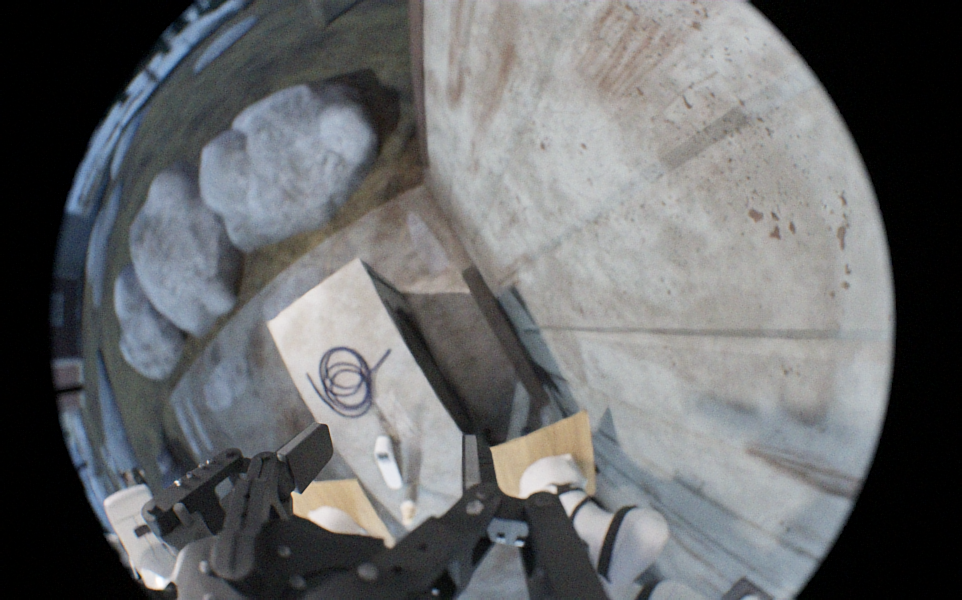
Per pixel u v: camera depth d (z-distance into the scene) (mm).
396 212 1242
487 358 1157
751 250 126
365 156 1047
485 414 1154
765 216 93
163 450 791
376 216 1227
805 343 79
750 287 143
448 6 188
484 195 681
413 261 1254
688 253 215
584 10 88
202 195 665
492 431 1158
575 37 132
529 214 528
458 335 1141
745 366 175
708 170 132
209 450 1010
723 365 215
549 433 556
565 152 310
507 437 1167
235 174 653
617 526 249
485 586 1290
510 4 132
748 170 87
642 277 318
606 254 372
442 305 1132
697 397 284
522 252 679
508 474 543
